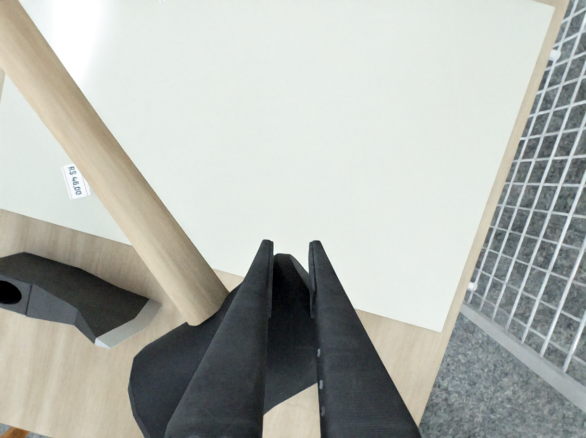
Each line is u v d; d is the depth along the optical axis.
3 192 0.378
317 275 0.141
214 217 0.373
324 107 0.357
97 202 0.376
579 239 1.201
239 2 0.348
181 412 0.097
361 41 0.348
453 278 0.372
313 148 0.362
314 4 0.346
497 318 1.242
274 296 0.153
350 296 0.378
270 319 0.150
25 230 0.383
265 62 0.354
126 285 0.387
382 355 0.386
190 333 0.166
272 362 0.149
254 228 0.373
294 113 0.358
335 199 0.367
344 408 0.098
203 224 0.374
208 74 0.357
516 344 0.649
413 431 0.094
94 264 0.385
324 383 0.107
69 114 0.163
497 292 1.231
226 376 0.105
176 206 0.373
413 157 0.359
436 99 0.352
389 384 0.104
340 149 0.361
